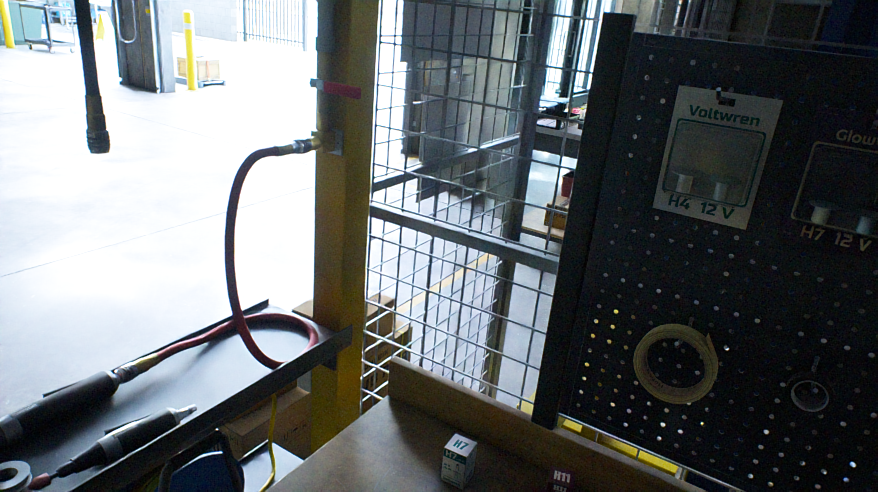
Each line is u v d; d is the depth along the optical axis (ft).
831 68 2.226
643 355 2.665
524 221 14.094
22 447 2.782
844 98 2.230
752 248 2.533
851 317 2.411
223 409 3.072
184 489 3.289
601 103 2.698
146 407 3.109
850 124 2.212
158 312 10.360
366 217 3.849
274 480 4.314
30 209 14.051
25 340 9.268
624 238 2.809
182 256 12.463
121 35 28.779
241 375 3.427
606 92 2.674
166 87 28.451
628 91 2.622
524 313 11.490
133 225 13.720
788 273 2.487
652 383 2.673
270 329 3.903
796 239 2.433
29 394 8.139
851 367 2.460
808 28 14.892
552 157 23.416
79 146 19.135
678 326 2.611
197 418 2.938
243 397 3.174
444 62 20.365
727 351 2.703
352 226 3.750
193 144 20.551
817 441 2.606
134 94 27.574
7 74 29.351
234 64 39.656
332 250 3.787
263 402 6.277
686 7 10.621
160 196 15.609
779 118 2.355
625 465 3.136
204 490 3.402
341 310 3.898
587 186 2.836
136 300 10.666
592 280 2.950
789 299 2.512
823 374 2.342
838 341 2.459
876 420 2.464
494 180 6.984
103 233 13.171
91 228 13.361
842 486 2.603
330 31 3.253
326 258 3.834
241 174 3.028
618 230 2.814
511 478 3.336
